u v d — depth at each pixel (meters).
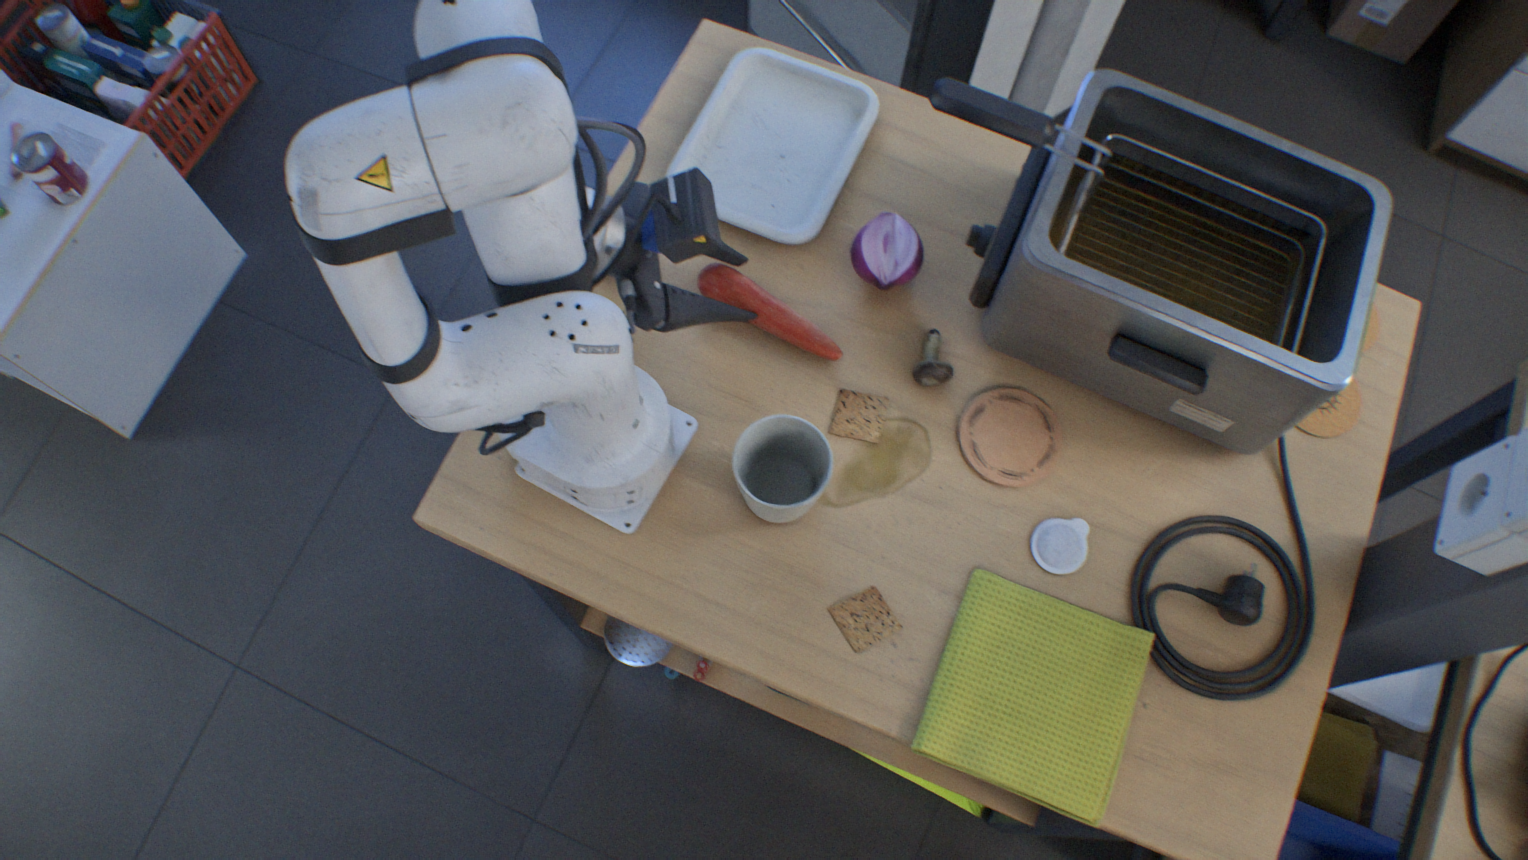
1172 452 1.026
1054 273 0.876
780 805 1.778
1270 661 0.955
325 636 1.863
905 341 1.061
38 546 1.909
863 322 1.067
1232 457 1.024
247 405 2.001
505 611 1.880
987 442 1.023
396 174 0.588
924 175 1.122
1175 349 0.895
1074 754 0.930
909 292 1.078
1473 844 0.906
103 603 1.876
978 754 0.929
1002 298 0.959
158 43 2.050
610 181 1.118
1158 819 0.917
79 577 1.892
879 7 1.591
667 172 1.101
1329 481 1.017
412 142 0.584
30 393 2.009
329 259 0.616
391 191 0.593
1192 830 0.914
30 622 1.863
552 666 1.850
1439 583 0.869
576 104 2.216
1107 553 0.994
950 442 1.028
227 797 1.771
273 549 1.912
